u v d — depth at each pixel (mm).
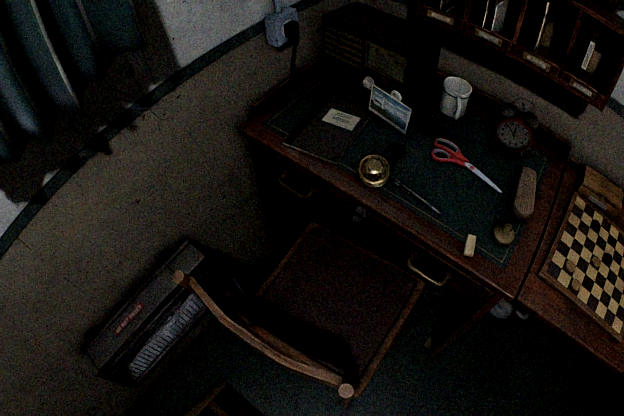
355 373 856
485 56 840
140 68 603
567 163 829
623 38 447
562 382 1147
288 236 1497
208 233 1099
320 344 903
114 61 546
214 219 1088
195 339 1376
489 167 827
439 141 875
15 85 274
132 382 945
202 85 769
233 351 1353
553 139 841
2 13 223
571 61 646
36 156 498
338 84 1018
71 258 681
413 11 886
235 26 738
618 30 404
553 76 605
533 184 742
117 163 684
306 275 1013
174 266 948
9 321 558
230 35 744
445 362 1279
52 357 725
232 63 803
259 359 1333
